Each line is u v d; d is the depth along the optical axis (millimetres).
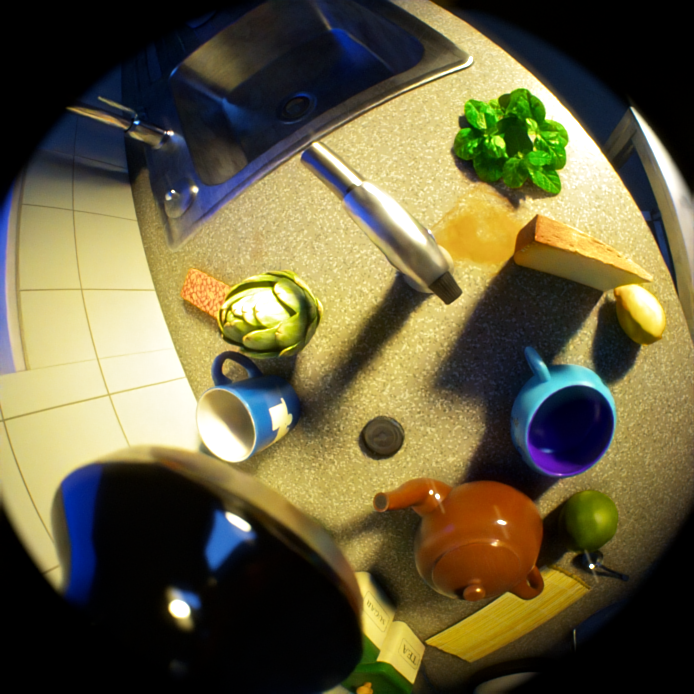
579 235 180
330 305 367
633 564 260
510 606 320
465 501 270
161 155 439
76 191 349
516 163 260
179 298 444
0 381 193
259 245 389
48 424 235
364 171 336
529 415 253
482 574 222
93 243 368
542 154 239
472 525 246
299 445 401
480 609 344
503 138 256
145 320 422
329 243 360
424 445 350
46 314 272
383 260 342
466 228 309
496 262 304
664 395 247
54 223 303
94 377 313
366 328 357
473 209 304
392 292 343
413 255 191
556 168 255
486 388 322
